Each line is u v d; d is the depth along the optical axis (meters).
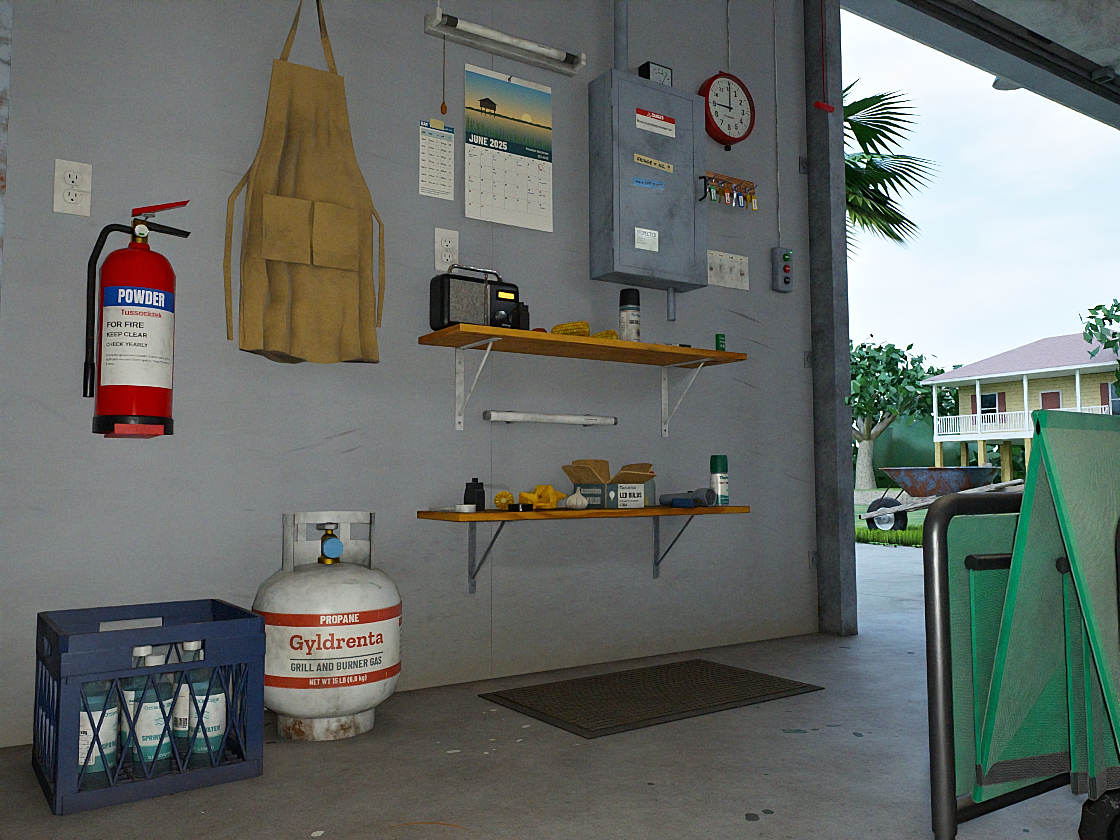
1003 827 1.329
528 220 2.484
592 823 1.350
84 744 1.483
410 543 2.245
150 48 1.978
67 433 1.842
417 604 2.245
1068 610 0.802
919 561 5.710
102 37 1.925
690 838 1.292
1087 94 4.387
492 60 2.469
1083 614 0.747
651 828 1.330
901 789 1.494
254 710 1.575
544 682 2.300
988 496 0.868
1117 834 1.063
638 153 2.582
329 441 2.146
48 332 1.834
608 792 1.485
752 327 2.965
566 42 2.613
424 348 2.300
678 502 2.444
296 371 2.113
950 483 7.019
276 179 2.040
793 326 3.075
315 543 1.994
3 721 1.750
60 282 1.852
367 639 1.791
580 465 2.361
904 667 2.470
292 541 1.841
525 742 1.771
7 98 1.423
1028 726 0.839
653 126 2.620
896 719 1.933
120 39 1.945
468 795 1.473
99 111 1.913
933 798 0.812
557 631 2.469
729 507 2.529
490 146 2.434
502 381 2.422
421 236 2.315
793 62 3.162
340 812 1.399
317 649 1.747
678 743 1.761
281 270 2.018
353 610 1.778
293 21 2.114
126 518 1.892
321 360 2.066
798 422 3.059
